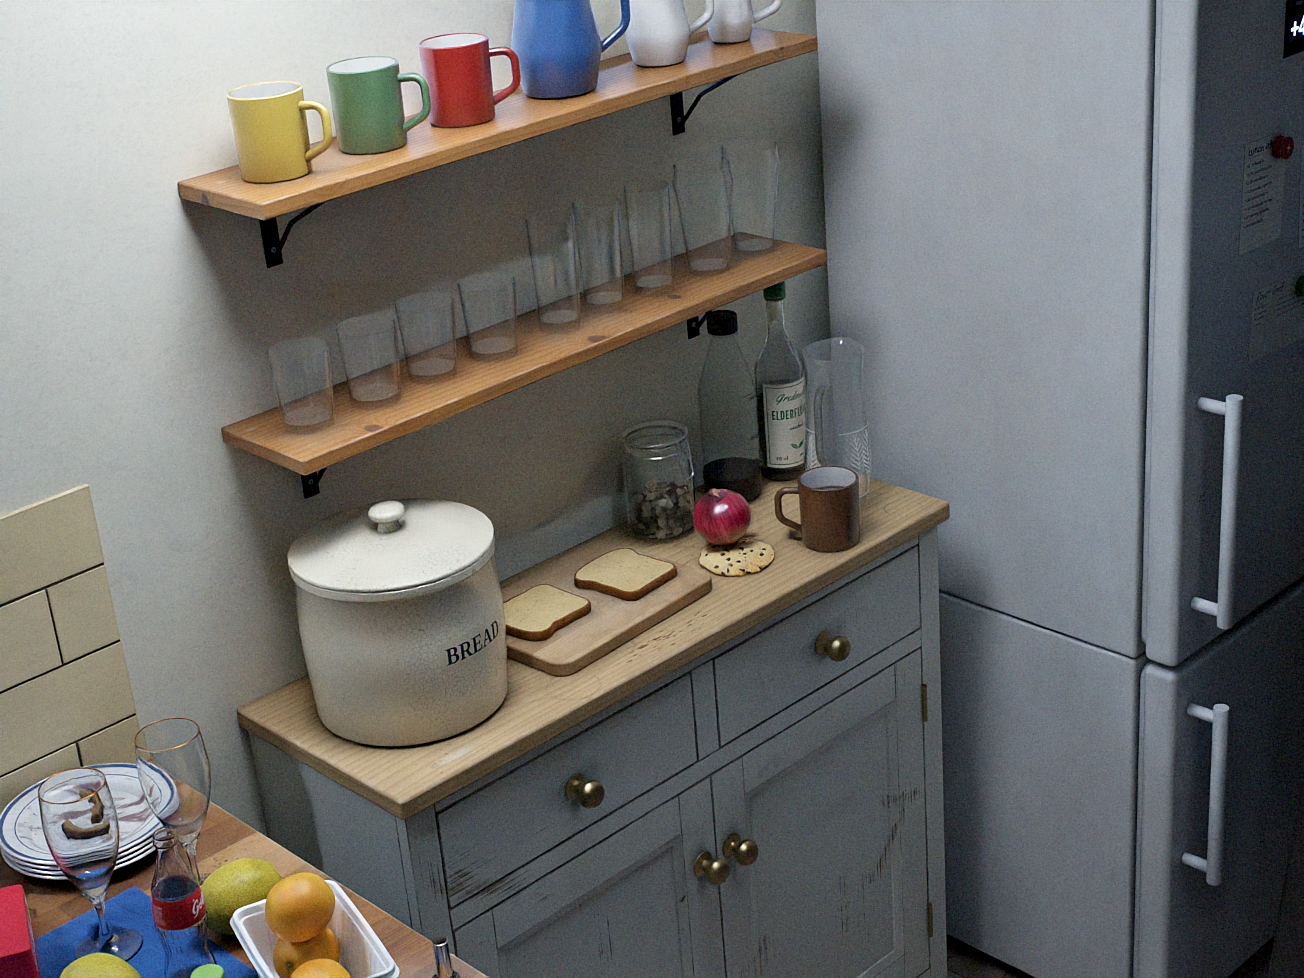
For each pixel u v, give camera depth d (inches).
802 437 118.07
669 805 104.64
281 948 78.30
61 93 85.24
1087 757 119.03
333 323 98.03
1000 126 108.00
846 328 121.35
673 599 104.53
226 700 99.10
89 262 88.09
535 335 103.08
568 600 104.26
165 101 88.75
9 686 90.16
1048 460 113.47
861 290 119.40
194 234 91.41
